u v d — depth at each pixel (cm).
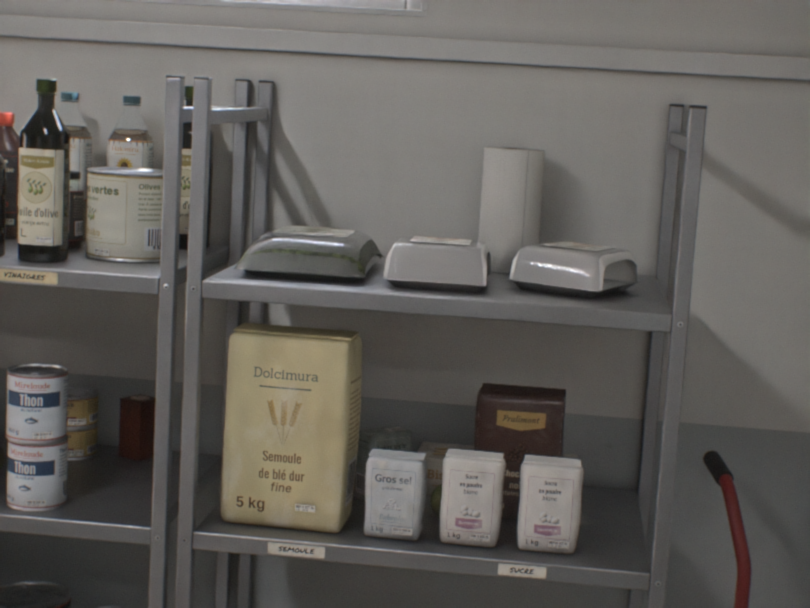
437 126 275.6
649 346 276.8
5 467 270.9
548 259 240.0
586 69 271.0
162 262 233.4
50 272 235.8
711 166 270.9
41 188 240.2
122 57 280.7
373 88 276.0
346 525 247.4
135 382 289.4
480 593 287.2
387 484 239.4
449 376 282.0
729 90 268.6
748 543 279.8
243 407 240.6
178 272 245.3
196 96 229.0
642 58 267.8
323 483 240.7
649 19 268.5
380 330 282.3
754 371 275.1
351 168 278.6
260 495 242.5
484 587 287.0
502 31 271.8
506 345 279.9
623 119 271.5
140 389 289.5
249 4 276.5
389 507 239.9
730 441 277.5
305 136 278.8
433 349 281.6
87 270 236.5
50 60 282.4
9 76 283.8
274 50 275.6
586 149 273.1
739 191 270.9
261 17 276.6
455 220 277.7
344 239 245.2
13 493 245.8
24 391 242.0
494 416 252.9
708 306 274.5
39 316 289.8
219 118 238.9
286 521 242.7
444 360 281.7
